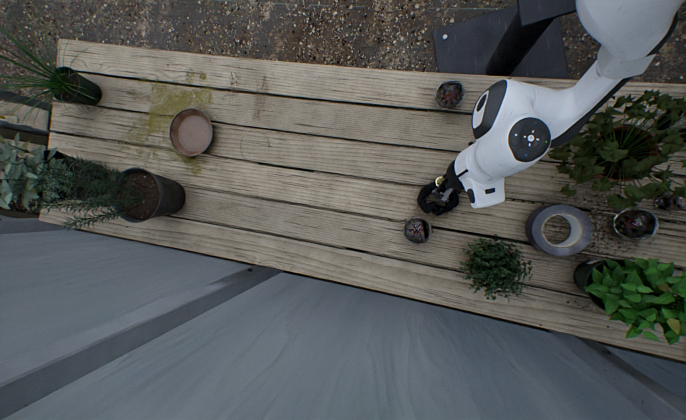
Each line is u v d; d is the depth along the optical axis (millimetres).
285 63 1008
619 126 748
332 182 982
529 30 1168
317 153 991
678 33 1472
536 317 875
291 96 1010
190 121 1071
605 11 429
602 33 453
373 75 954
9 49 2202
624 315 647
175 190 1029
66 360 609
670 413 807
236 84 1042
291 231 1011
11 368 556
